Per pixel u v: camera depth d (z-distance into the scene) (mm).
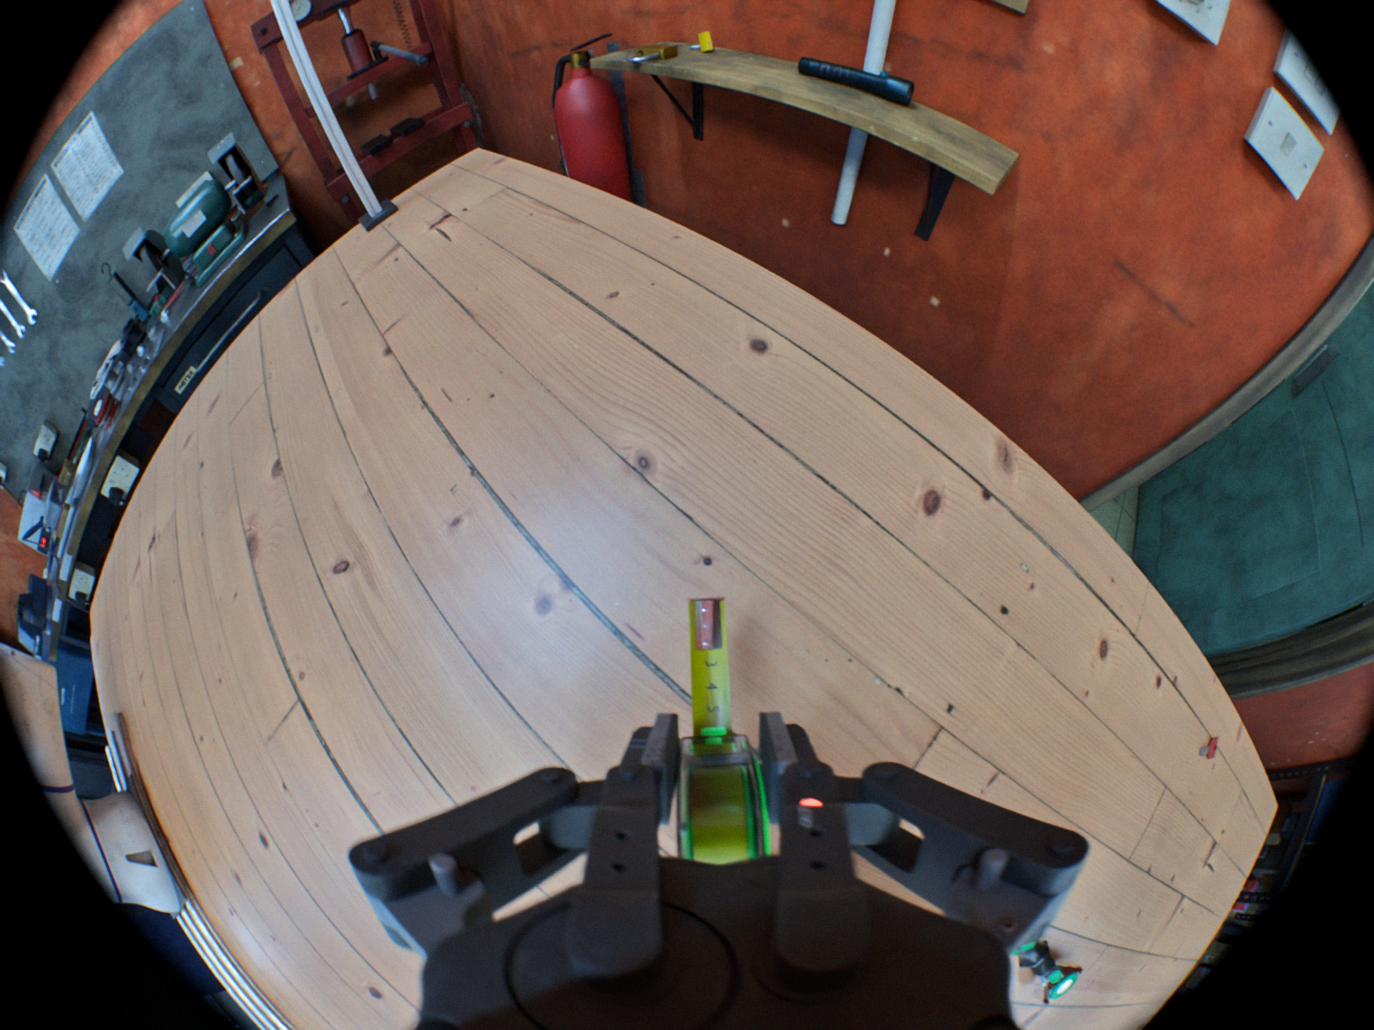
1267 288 126
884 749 197
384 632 229
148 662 167
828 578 246
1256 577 366
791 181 622
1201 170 138
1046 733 184
